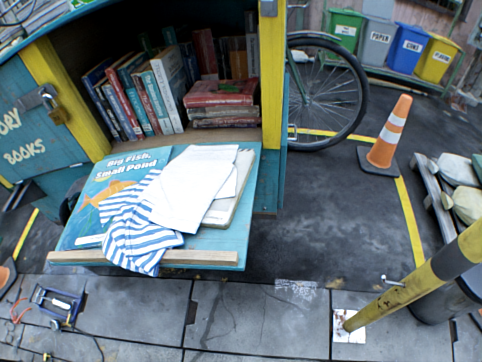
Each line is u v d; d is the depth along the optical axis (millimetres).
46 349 905
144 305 957
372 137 1287
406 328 889
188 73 500
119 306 960
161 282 988
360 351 869
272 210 698
